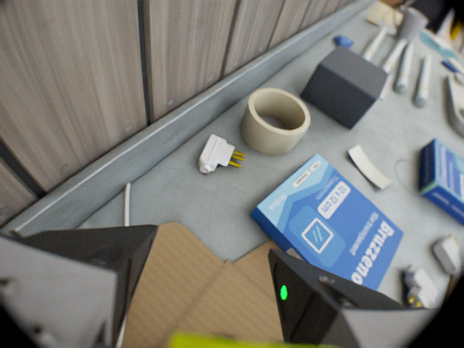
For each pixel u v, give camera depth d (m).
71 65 0.144
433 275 0.267
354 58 0.410
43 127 0.154
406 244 0.289
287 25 0.399
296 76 0.469
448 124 0.497
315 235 0.245
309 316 0.073
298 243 0.236
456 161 0.363
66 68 0.142
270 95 0.352
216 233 0.256
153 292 0.208
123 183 0.258
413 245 0.289
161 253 0.230
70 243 0.067
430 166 0.354
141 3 0.162
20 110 0.132
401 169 0.371
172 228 0.247
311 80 0.396
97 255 0.068
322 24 0.520
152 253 0.228
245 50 0.332
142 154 0.253
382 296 0.075
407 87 0.553
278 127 0.372
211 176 0.297
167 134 0.270
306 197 0.272
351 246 0.245
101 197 0.239
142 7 0.165
